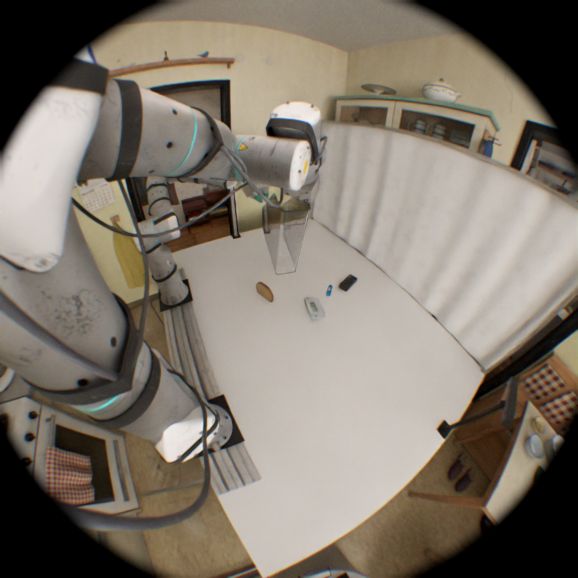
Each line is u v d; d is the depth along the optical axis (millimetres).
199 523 648
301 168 311
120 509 471
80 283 79
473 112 507
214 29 641
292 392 698
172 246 2841
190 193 2985
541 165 1144
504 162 623
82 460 442
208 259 1269
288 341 862
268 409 646
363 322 944
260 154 296
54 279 59
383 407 641
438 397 639
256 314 962
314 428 598
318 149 366
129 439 972
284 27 736
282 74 1120
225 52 818
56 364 63
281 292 1074
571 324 448
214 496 811
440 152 617
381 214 1098
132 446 940
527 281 445
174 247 2818
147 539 475
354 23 597
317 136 325
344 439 564
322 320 949
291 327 916
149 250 706
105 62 479
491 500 271
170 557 428
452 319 852
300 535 316
